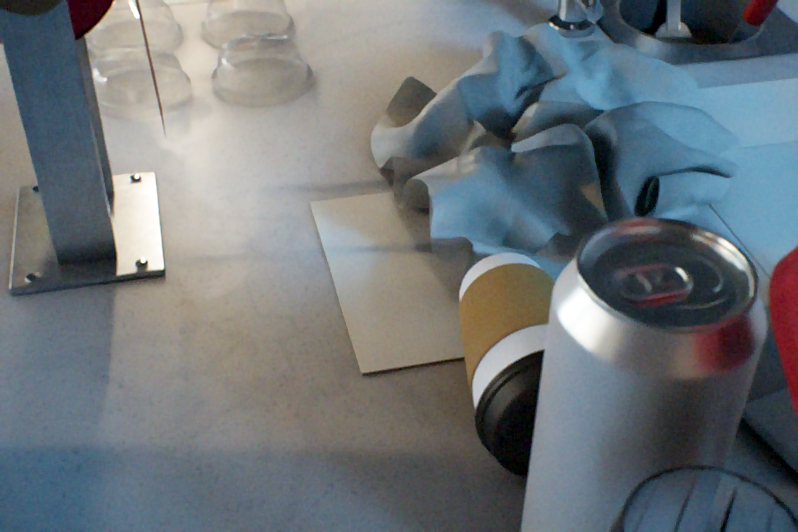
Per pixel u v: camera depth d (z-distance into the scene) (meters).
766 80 0.746
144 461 0.452
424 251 0.573
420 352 0.509
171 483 0.442
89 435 0.463
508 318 0.444
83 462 0.451
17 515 0.427
